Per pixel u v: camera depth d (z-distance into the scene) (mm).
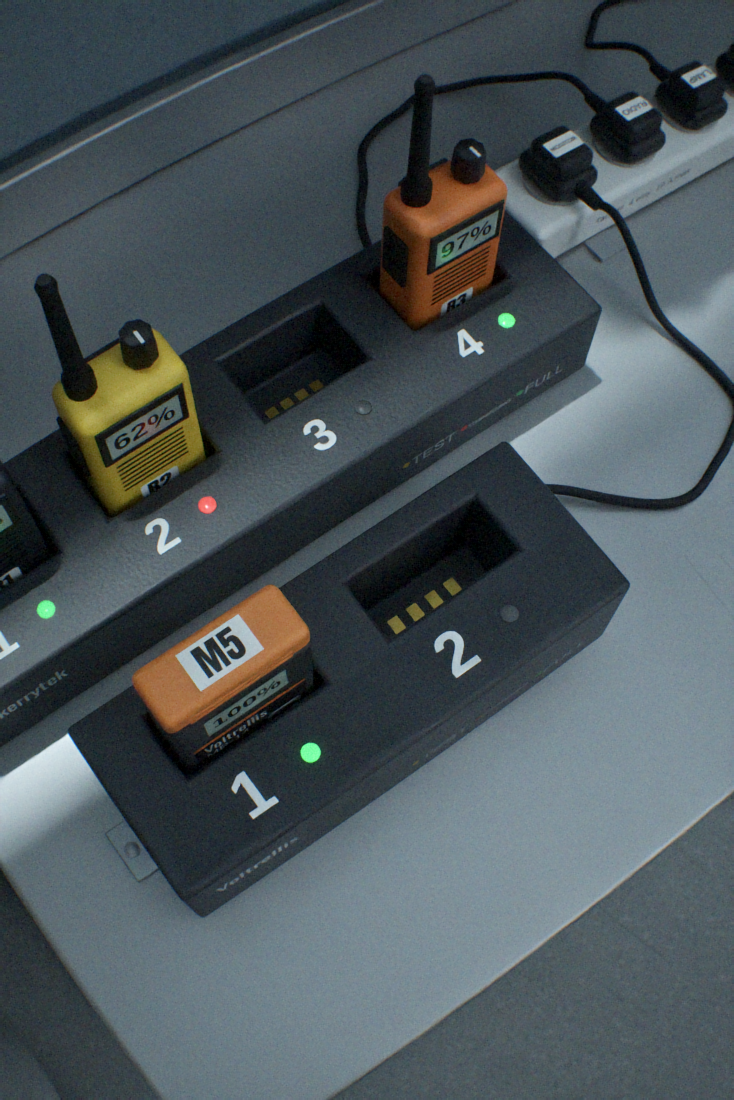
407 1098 1311
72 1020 1333
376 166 745
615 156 704
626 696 613
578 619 554
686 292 714
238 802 516
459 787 593
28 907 563
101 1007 545
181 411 550
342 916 567
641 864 580
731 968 1376
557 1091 1316
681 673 619
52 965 1358
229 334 620
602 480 661
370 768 524
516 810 589
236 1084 533
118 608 560
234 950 558
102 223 723
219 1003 548
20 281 705
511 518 572
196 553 572
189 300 701
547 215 687
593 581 561
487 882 575
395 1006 550
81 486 584
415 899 571
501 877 576
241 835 511
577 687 615
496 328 626
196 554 572
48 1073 1305
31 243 716
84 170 694
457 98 772
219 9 693
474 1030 1344
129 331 511
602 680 617
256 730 531
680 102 706
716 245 730
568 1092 1316
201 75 697
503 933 565
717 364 694
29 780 587
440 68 783
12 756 592
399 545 567
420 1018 548
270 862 548
